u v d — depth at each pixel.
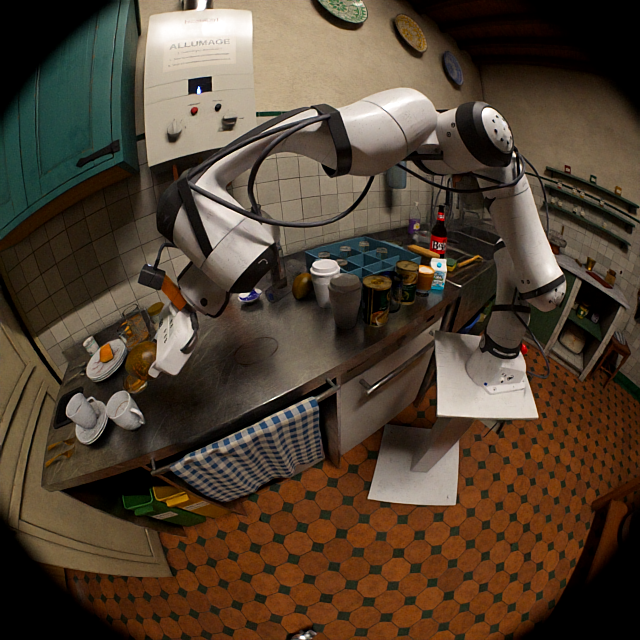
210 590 0.409
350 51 0.594
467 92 1.094
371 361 0.725
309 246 1.088
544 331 1.452
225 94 0.393
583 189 0.833
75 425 0.333
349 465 1.097
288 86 0.617
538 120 0.890
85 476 0.233
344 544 0.708
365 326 0.663
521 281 0.339
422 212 1.446
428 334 0.924
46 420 0.347
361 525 0.791
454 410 0.481
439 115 0.224
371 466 1.077
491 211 0.334
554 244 1.242
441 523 0.709
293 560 0.636
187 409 0.446
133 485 0.574
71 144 0.181
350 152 0.219
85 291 0.549
